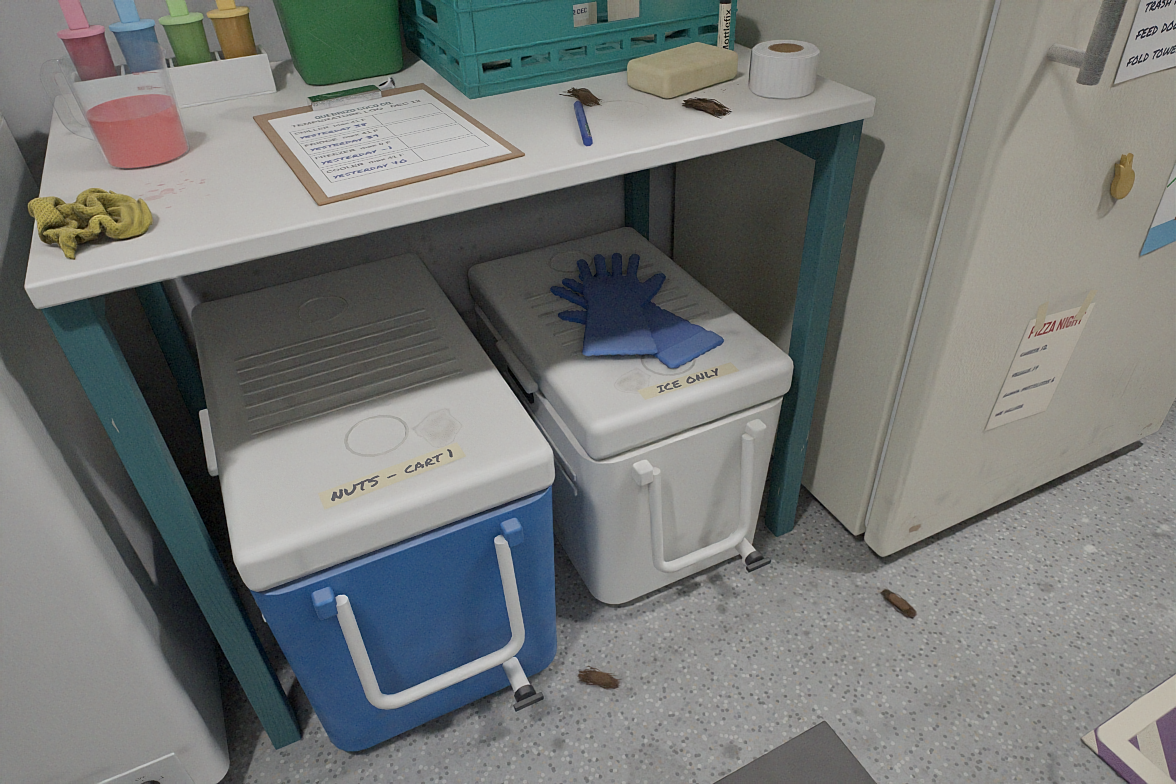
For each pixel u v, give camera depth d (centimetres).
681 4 107.8
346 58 108.2
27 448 72.9
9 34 105.4
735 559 141.2
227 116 100.7
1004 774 109.7
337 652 98.9
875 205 111.2
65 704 89.0
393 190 80.4
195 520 89.4
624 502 116.0
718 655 126.1
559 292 131.0
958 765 110.9
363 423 101.2
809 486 147.8
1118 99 95.9
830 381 132.5
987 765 110.7
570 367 115.9
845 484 137.3
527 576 107.1
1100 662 122.5
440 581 99.8
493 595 106.1
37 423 76.5
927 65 96.4
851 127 99.9
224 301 126.7
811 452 143.9
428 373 109.2
